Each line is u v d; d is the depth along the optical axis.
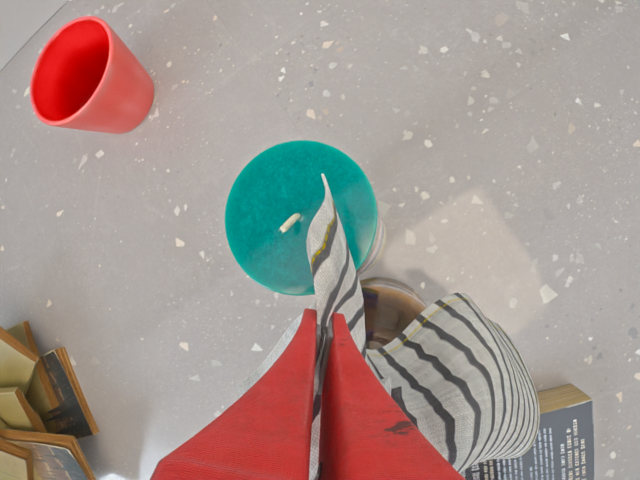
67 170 0.424
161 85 0.404
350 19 0.370
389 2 0.363
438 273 0.348
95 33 0.340
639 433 0.304
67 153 0.425
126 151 0.409
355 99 0.366
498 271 0.338
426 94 0.354
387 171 0.359
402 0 0.361
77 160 0.421
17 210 0.438
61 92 0.361
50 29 0.444
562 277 0.327
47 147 0.432
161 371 0.392
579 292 0.324
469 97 0.347
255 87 0.384
